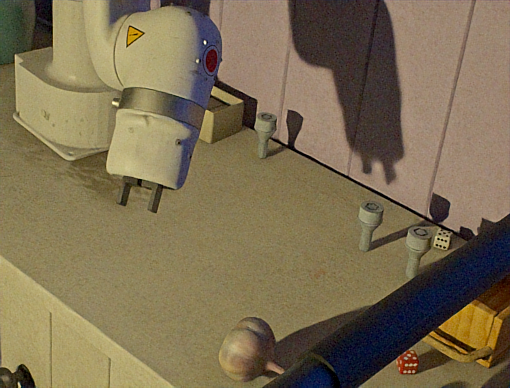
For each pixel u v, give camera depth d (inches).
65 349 37.78
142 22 34.89
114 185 43.24
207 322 35.83
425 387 34.01
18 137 45.99
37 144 45.61
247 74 48.60
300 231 41.60
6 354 41.33
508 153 39.93
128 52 34.89
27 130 46.64
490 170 40.78
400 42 41.76
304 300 37.54
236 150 47.05
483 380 34.63
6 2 50.45
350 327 18.64
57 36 43.98
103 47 35.33
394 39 41.92
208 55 34.74
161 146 34.25
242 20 47.64
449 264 20.73
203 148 46.89
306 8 44.69
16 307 39.37
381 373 34.40
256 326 32.48
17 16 51.10
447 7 39.66
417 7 40.62
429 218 43.76
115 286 37.09
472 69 39.79
